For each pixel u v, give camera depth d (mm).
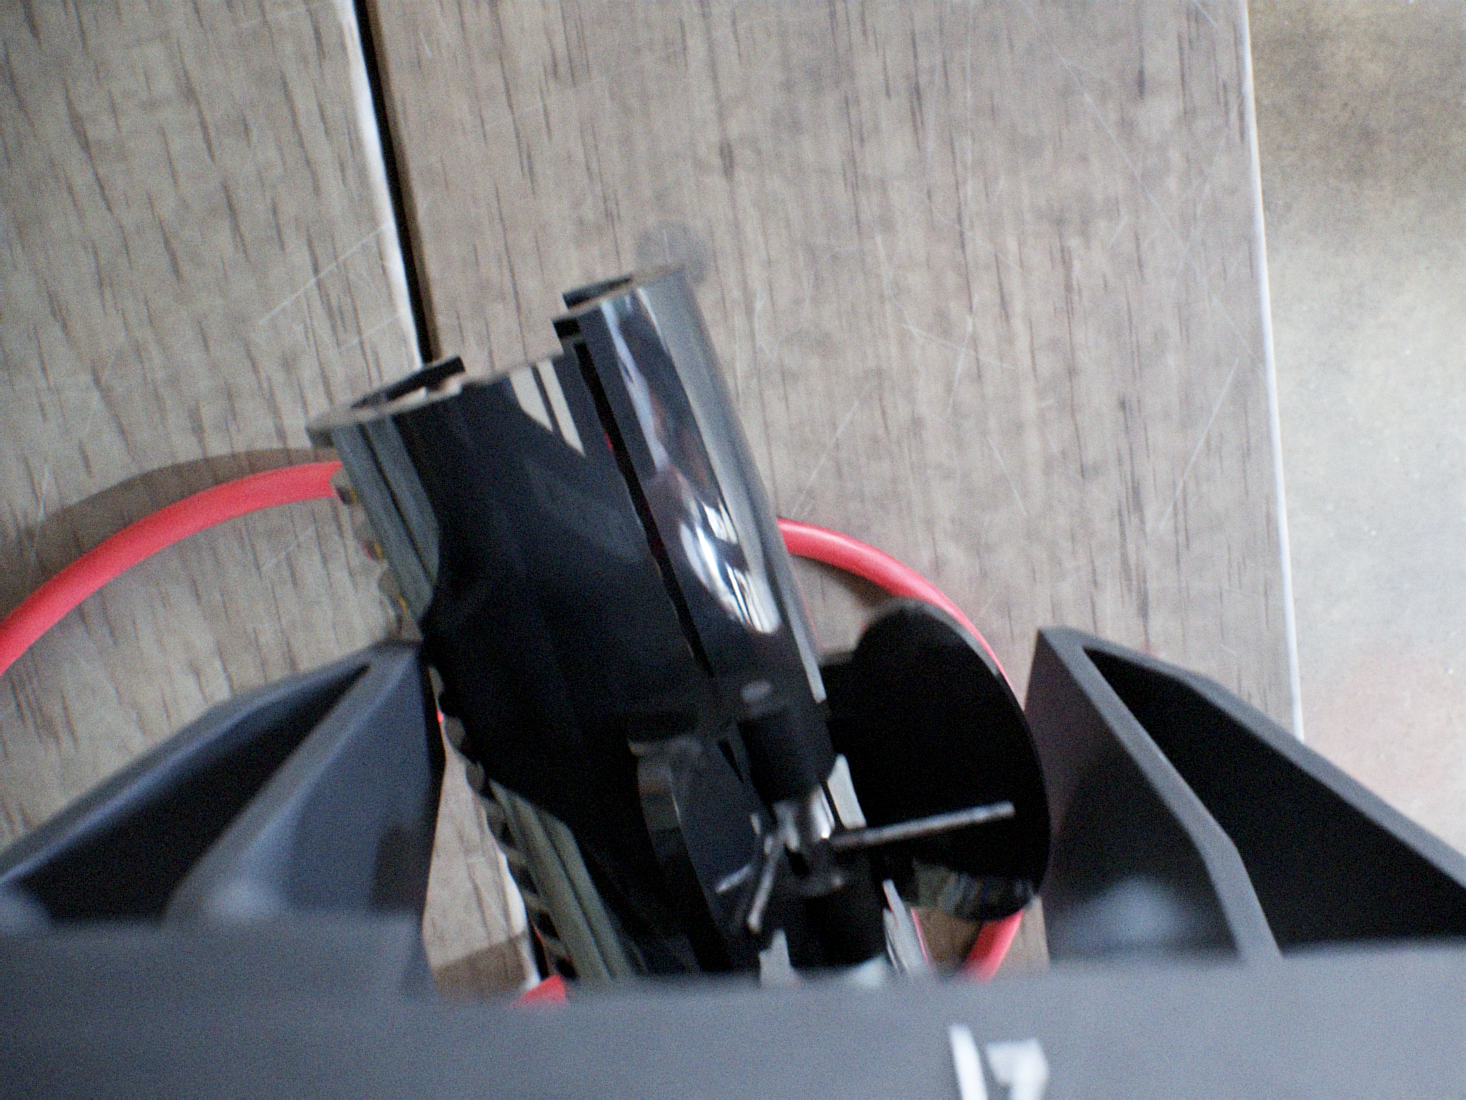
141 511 207
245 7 198
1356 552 1080
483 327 209
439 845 222
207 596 210
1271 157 1019
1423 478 1077
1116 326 223
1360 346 1052
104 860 79
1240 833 94
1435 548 1088
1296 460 1060
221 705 86
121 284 201
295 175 202
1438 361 1063
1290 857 90
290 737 91
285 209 203
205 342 204
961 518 225
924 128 214
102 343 202
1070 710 95
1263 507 231
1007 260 219
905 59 211
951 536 225
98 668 210
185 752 83
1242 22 218
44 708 210
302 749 79
